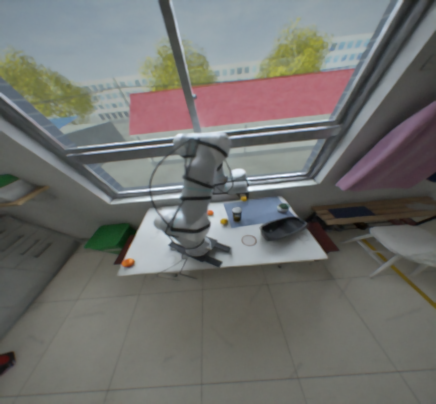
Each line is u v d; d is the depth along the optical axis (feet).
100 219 4.454
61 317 3.801
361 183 3.110
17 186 2.677
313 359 2.834
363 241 4.755
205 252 2.512
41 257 4.399
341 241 4.830
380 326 3.119
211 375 2.790
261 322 3.352
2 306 3.526
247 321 3.389
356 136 2.528
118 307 3.866
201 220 1.519
